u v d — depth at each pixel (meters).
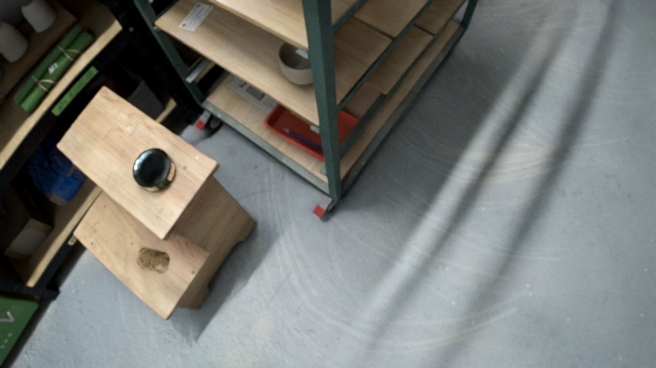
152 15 0.821
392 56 1.057
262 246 1.187
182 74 1.041
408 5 0.831
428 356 1.061
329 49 0.489
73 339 1.070
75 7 0.897
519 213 1.209
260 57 0.784
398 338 1.082
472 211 1.215
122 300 1.124
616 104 1.358
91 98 1.131
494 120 1.332
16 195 0.980
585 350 1.039
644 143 1.294
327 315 1.111
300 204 1.234
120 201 0.720
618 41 1.481
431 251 1.173
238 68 0.775
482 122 1.329
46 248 1.044
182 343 1.079
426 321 1.098
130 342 1.076
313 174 1.106
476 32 1.478
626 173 1.251
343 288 1.138
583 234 1.176
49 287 1.132
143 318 1.105
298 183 1.259
